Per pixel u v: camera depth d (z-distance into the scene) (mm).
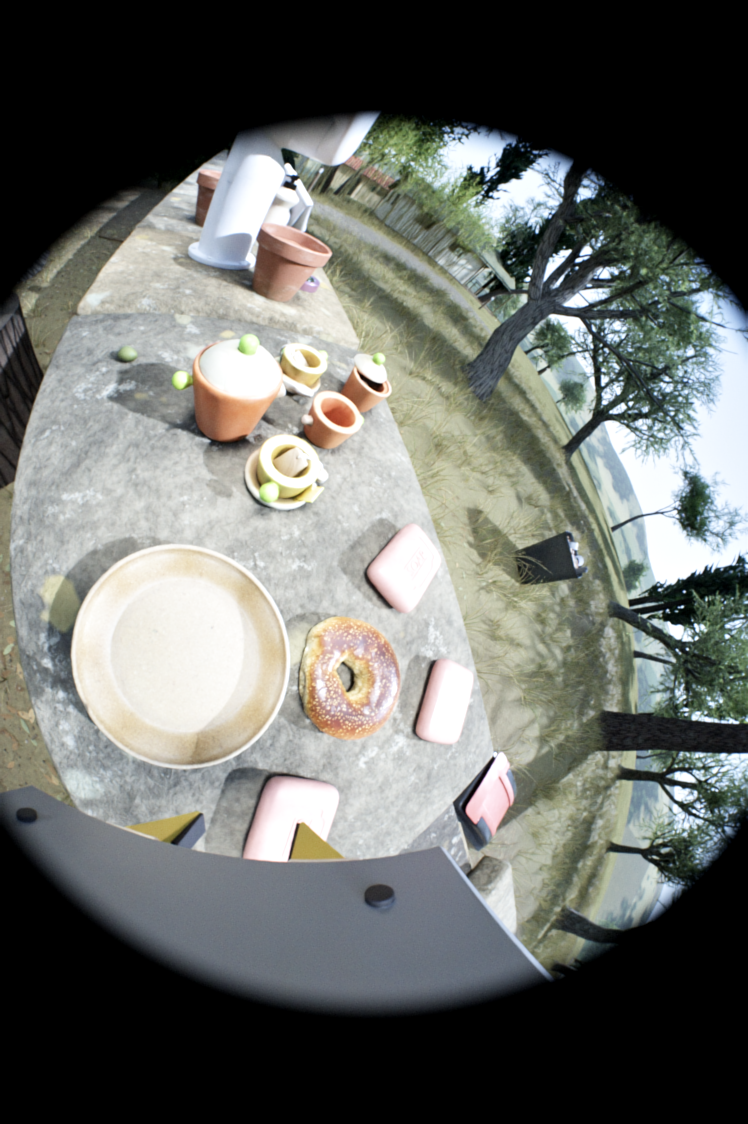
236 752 136
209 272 224
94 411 135
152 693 132
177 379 134
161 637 145
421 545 281
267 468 188
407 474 341
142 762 114
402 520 313
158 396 173
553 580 1831
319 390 289
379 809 201
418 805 226
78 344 119
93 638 111
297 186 209
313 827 143
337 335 349
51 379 105
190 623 160
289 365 230
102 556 133
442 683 255
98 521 134
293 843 63
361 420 272
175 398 183
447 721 244
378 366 275
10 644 333
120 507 146
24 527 94
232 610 180
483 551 1741
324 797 157
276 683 172
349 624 215
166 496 169
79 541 123
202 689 153
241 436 205
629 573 31909
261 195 145
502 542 1907
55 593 106
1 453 304
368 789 202
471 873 312
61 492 116
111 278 131
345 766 198
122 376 151
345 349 344
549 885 1583
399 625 272
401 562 257
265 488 185
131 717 116
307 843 62
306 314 318
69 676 101
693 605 5950
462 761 278
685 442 1689
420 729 237
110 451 144
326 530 249
